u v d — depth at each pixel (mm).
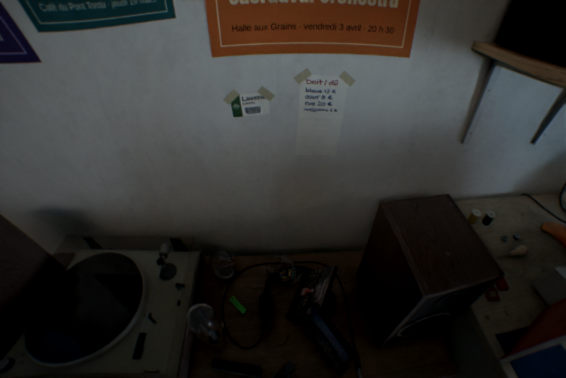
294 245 931
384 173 737
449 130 651
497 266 414
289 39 488
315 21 467
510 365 435
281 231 874
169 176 693
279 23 465
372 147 676
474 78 554
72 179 672
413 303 414
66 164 635
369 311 638
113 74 495
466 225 492
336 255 804
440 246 455
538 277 578
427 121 631
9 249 517
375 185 765
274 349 587
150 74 507
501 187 817
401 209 529
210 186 727
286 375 523
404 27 478
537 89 575
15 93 495
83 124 563
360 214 845
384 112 610
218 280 732
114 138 599
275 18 458
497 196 848
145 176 687
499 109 612
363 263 672
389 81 558
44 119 542
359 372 535
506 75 549
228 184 726
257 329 626
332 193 775
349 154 686
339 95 576
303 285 703
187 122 593
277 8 446
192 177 701
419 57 522
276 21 462
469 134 647
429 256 440
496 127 650
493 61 518
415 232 483
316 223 859
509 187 821
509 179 794
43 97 507
